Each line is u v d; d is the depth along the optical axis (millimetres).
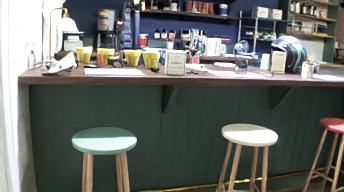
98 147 1242
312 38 4332
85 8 3324
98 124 1692
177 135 1858
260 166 2119
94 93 1645
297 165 2236
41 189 1673
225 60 3324
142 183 1863
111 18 3016
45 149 1629
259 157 2096
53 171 1672
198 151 1929
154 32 3635
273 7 4047
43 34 1957
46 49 1968
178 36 3737
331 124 1808
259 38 3858
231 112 1938
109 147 1252
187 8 3599
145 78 1430
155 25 3618
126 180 1355
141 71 1601
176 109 1816
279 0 4013
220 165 2009
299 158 2225
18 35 1244
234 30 3947
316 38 4356
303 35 4268
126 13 2241
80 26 3355
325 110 2195
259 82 1628
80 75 1356
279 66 1925
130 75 1441
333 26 4209
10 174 1040
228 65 2074
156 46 3528
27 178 1418
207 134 1921
